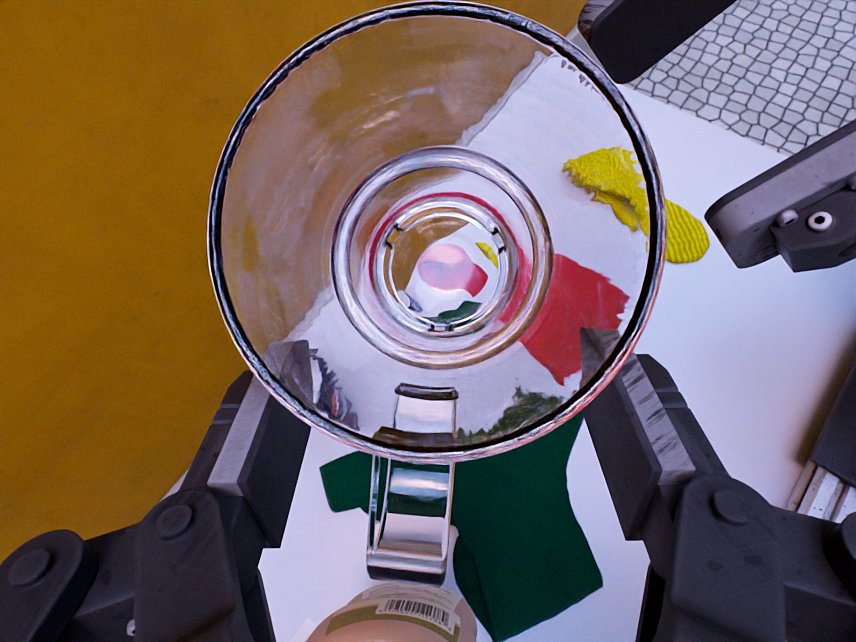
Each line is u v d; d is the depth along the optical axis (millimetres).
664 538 73
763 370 435
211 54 425
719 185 515
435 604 268
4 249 374
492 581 381
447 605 306
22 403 464
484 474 413
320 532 414
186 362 633
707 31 1811
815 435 410
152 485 729
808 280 465
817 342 441
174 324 575
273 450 88
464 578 388
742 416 421
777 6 1831
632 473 81
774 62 1724
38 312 426
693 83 1718
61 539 69
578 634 370
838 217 66
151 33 375
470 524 386
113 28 352
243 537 77
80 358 490
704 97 1689
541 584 374
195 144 462
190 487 80
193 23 397
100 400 545
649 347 452
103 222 429
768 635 53
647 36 98
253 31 446
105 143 392
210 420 762
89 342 488
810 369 432
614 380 88
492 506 397
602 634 368
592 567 374
